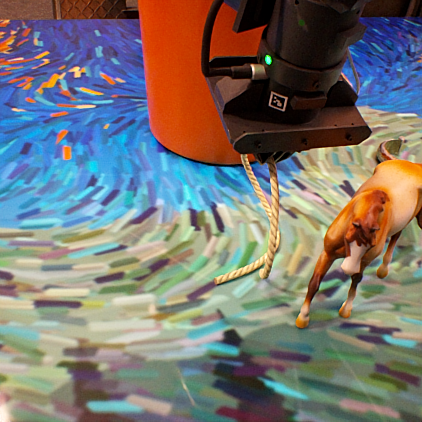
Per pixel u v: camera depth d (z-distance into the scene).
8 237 0.520
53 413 0.377
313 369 0.430
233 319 0.464
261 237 0.559
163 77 0.609
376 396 0.416
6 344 0.420
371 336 0.465
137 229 0.549
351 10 0.310
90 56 0.902
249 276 0.510
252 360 0.431
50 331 0.434
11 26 0.978
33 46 0.912
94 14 1.945
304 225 0.583
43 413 0.376
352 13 0.327
